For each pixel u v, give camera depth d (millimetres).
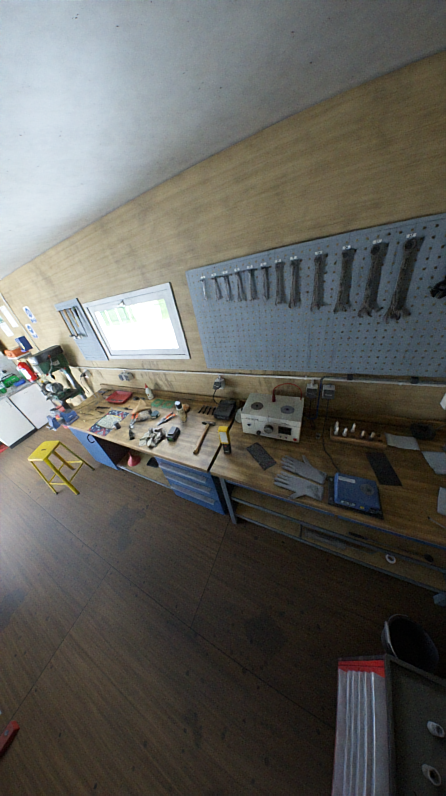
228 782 805
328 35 417
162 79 453
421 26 414
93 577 1640
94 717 1038
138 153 730
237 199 946
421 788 357
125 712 1038
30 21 276
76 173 745
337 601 1230
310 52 457
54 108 450
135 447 1588
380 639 1060
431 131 599
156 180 991
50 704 1102
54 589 1619
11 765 924
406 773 378
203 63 435
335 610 1200
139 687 1108
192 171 954
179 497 2081
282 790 761
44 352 2313
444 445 1014
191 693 1055
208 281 1231
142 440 1631
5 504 2496
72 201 962
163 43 370
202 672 1112
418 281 821
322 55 472
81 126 530
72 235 1488
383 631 1053
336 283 957
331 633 1127
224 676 1083
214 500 1624
